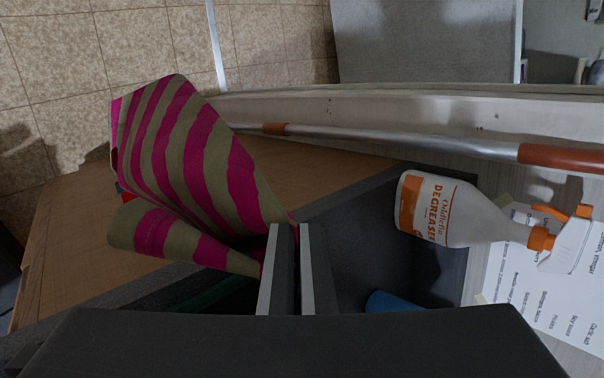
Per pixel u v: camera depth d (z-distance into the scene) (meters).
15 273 0.749
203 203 0.150
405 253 0.577
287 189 0.507
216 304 0.313
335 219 0.430
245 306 0.335
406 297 0.628
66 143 0.915
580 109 0.323
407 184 0.486
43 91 0.839
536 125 0.366
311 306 0.074
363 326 0.054
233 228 0.145
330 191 0.478
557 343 0.436
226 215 0.141
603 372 0.394
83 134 0.942
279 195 0.487
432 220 0.457
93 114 0.948
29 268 0.368
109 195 0.597
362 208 0.461
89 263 0.354
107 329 0.052
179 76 0.243
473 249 0.517
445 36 1.112
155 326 0.054
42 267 0.354
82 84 0.904
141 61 1.001
